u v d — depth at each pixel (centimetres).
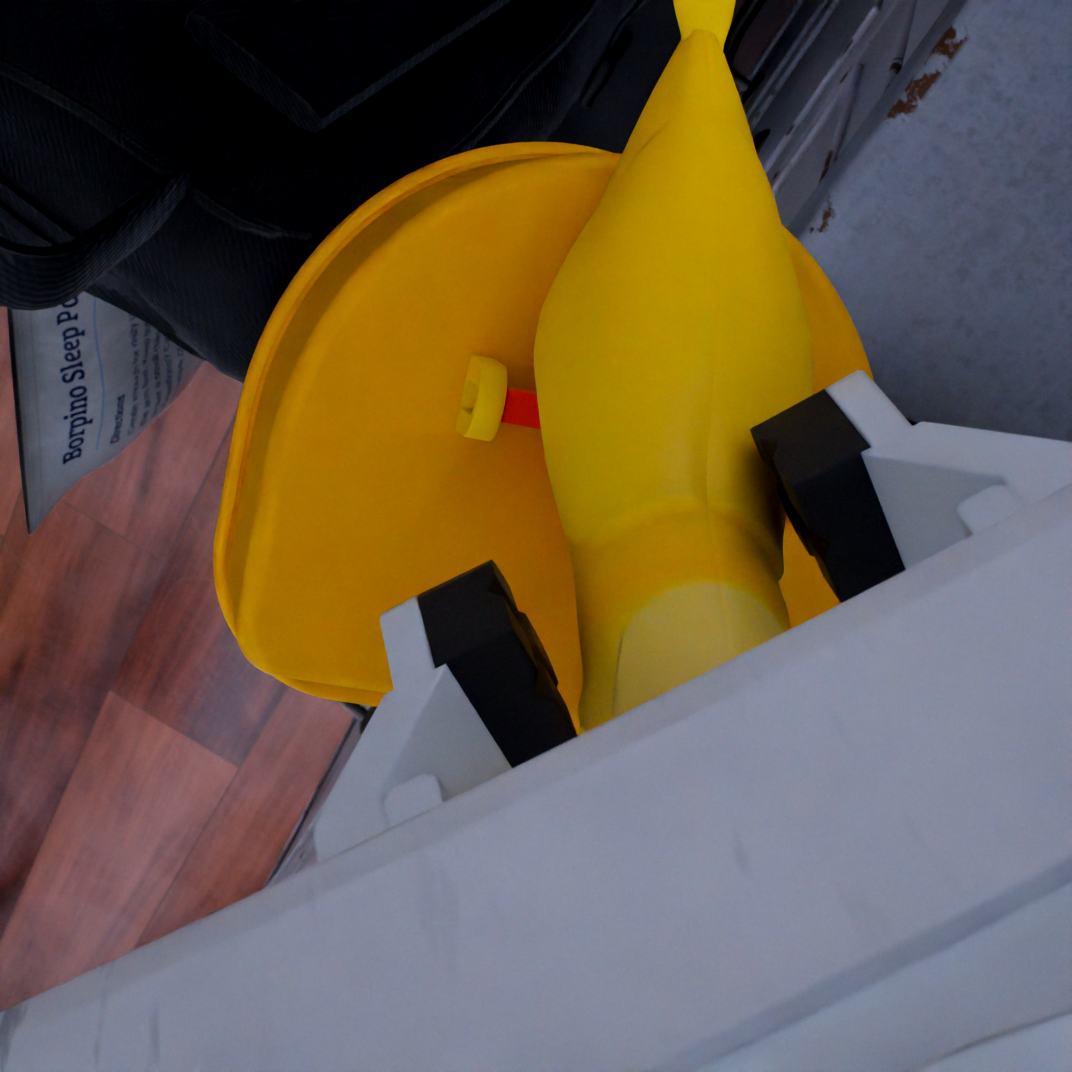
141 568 182.7
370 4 49.9
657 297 18.9
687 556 17.6
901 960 11.0
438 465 22.3
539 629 23.0
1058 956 10.5
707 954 11.6
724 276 19.1
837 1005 11.0
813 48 80.3
